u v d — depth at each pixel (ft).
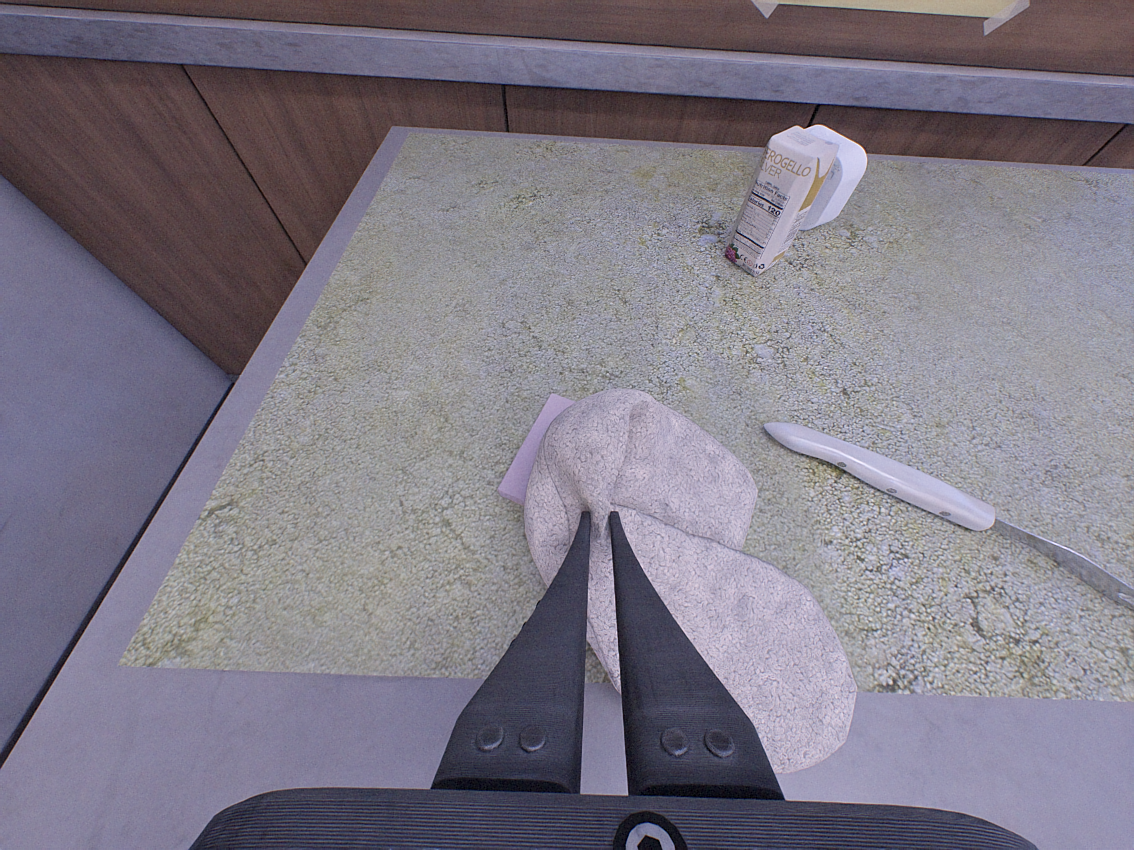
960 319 1.133
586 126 1.969
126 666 0.636
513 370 0.973
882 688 0.654
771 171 0.989
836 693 0.626
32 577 2.521
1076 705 0.658
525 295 1.116
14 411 2.400
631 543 0.628
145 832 0.539
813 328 1.091
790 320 1.104
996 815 0.582
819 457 0.852
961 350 1.068
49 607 2.612
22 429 2.439
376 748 0.595
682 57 1.663
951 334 1.099
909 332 1.097
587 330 1.054
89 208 2.432
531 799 0.166
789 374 1.001
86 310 2.726
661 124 1.950
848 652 0.679
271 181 2.253
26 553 2.487
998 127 1.910
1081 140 1.943
